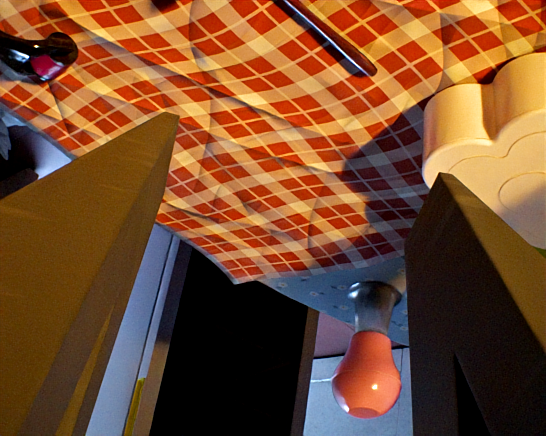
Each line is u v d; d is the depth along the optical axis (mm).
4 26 425
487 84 404
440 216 76
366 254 555
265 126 463
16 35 430
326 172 491
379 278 587
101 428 1792
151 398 1733
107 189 59
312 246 560
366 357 553
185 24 407
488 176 399
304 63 418
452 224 73
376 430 2453
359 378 543
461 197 73
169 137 71
